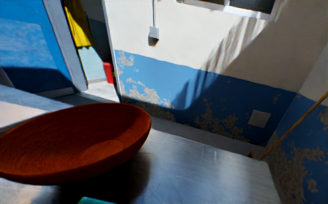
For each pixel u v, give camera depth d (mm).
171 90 1433
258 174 174
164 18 1109
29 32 1237
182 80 1348
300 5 899
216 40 1108
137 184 128
